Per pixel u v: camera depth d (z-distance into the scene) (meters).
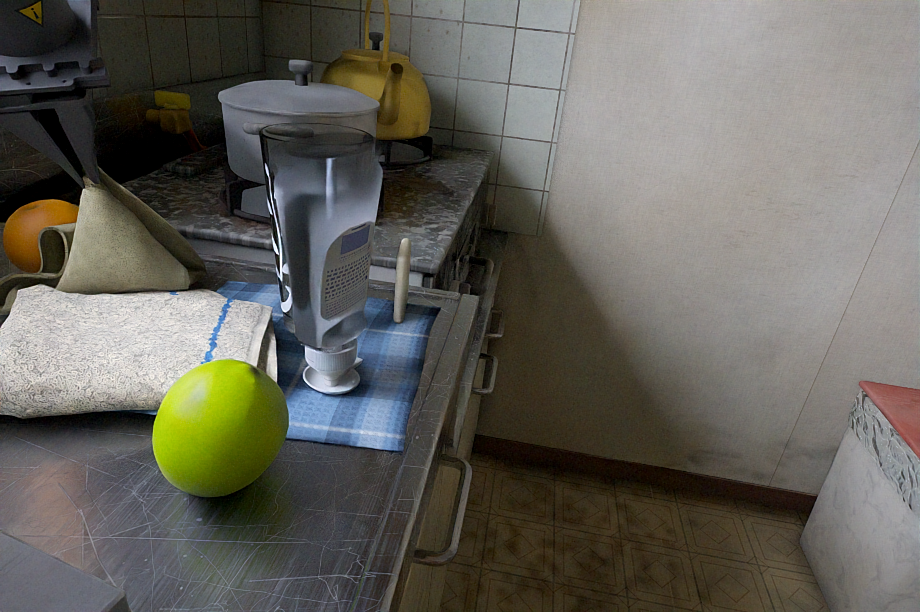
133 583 0.264
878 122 1.071
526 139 1.176
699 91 1.095
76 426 0.351
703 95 1.097
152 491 0.312
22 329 0.363
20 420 0.351
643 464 1.475
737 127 1.111
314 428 0.368
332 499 0.319
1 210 0.648
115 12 0.780
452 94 1.161
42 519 0.290
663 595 1.208
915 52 1.016
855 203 1.136
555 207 1.232
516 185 1.218
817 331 1.258
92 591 0.242
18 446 0.332
